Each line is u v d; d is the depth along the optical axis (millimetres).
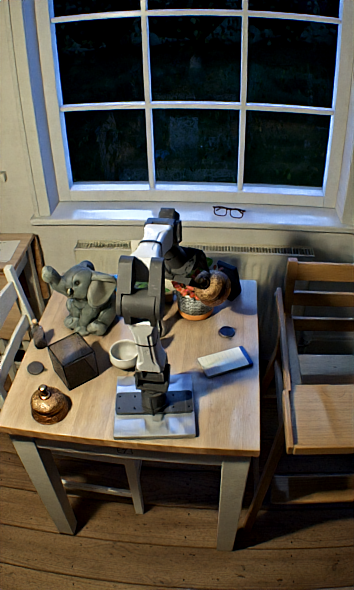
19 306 1613
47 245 2108
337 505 1757
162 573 1570
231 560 1604
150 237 1066
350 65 1602
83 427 1216
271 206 2006
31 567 1571
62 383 1336
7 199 1973
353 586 1476
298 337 2173
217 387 1316
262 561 1593
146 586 1528
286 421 1182
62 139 1903
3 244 1938
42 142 1820
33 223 1982
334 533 1659
